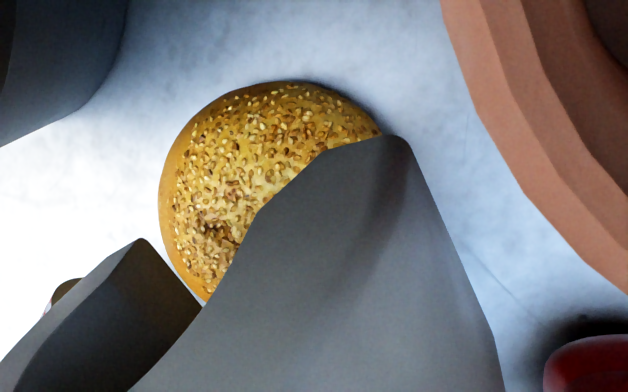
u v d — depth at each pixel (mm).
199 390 77
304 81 182
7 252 253
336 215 90
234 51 186
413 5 163
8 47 122
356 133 161
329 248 82
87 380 129
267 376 70
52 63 157
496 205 175
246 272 90
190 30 188
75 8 156
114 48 195
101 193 224
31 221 242
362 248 79
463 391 100
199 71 192
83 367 129
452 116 170
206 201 173
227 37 185
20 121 164
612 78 109
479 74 65
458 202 179
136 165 214
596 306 176
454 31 65
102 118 212
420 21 164
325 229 87
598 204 65
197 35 188
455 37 65
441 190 179
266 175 163
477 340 115
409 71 170
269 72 184
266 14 178
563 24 81
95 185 224
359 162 103
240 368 74
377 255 79
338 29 173
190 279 195
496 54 63
